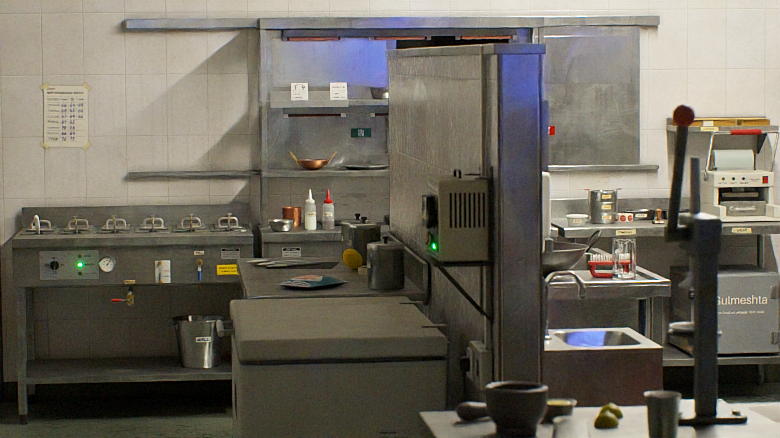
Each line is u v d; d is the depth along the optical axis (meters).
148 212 9.917
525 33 10.046
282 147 9.966
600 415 4.184
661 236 10.232
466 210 5.534
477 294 5.883
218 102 9.953
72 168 9.904
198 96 9.940
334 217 10.054
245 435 5.838
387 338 5.857
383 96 9.758
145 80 9.908
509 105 5.452
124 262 9.319
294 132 9.966
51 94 9.864
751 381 10.337
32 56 9.844
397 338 5.860
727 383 10.325
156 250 9.330
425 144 7.063
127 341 9.996
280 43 9.925
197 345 9.544
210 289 10.018
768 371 10.342
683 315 9.885
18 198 9.889
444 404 5.894
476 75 5.831
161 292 9.995
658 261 10.240
